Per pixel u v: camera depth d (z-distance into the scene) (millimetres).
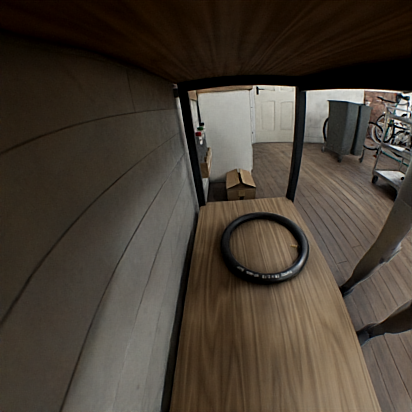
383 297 372
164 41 161
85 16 53
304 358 223
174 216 517
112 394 89
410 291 308
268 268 489
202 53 241
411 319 125
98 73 157
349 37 98
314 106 2246
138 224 292
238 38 177
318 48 169
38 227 92
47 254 98
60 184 124
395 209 219
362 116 1297
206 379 222
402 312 160
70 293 113
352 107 1262
